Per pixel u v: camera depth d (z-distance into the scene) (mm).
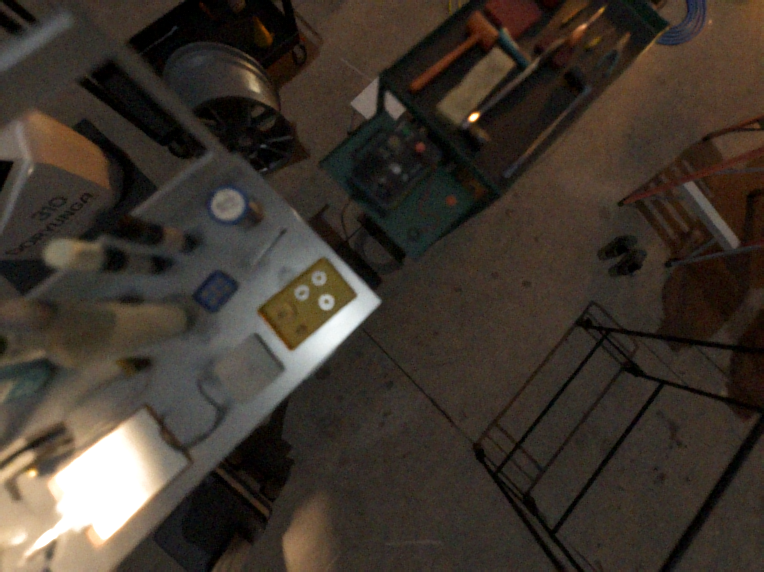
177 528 1054
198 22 1388
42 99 336
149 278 629
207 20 1393
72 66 333
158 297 625
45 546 539
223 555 958
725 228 1347
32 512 560
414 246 686
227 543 1032
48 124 1090
